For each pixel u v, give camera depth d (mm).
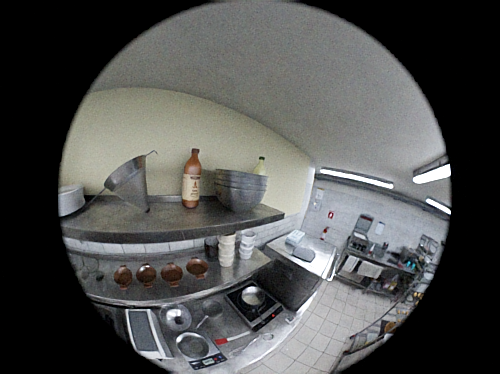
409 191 572
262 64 187
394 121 129
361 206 1891
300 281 630
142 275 240
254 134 659
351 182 2100
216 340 265
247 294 706
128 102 146
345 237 2140
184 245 512
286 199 1090
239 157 633
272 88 307
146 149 301
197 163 390
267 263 603
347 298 1057
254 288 730
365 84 102
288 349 389
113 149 178
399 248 849
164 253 431
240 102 438
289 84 263
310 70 167
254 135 661
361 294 986
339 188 2350
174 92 285
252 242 595
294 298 636
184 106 349
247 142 641
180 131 384
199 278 368
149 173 338
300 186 1246
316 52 90
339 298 1135
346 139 517
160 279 284
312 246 918
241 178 378
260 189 433
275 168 869
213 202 542
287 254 785
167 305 363
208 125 462
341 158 911
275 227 1081
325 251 828
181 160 428
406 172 333
